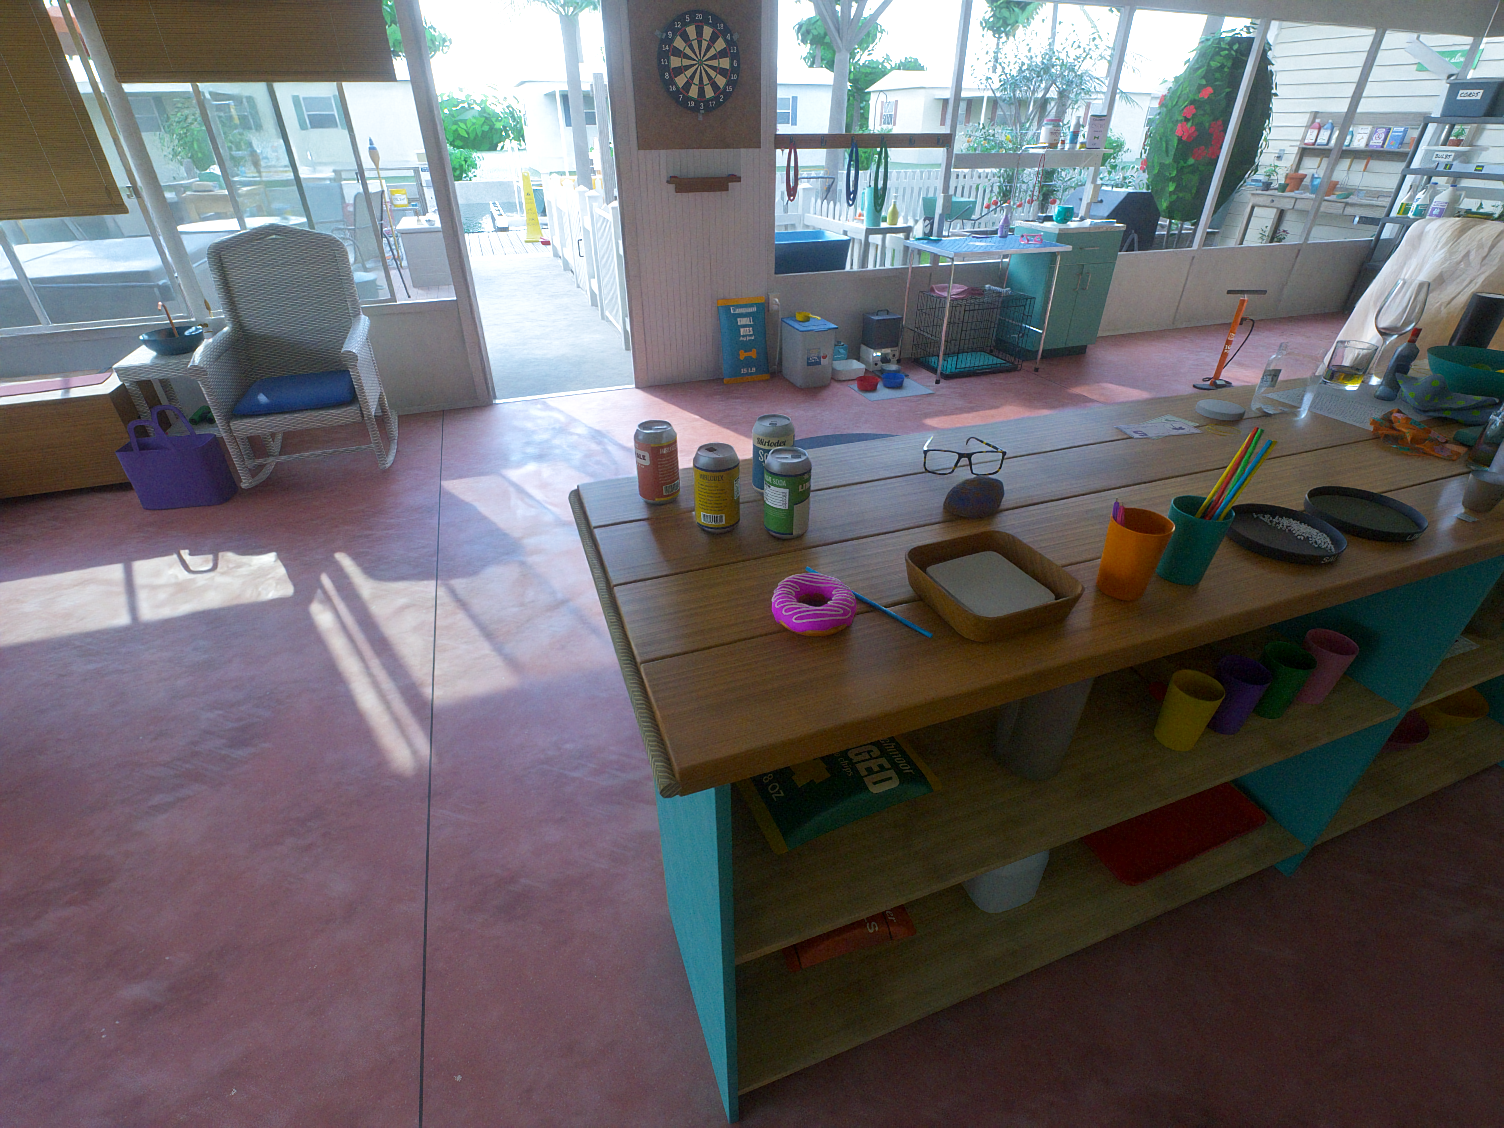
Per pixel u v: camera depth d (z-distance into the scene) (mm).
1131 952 1404
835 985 1252
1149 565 839
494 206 13210
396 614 2395
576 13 6921
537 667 2159
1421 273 3345
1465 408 1372
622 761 1839
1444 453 1256
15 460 3000
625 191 3854
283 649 2234
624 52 3537
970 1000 1329
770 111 3908
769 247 4295
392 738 1908
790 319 4438
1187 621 836
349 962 1391
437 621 2360
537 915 1478
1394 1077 1206
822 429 3836
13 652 2221
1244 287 5822
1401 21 4998
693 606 866
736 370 4469
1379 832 1636
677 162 3880
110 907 1485
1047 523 1043
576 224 6473
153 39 2857
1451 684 1321
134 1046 1256
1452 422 1403
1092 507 1086
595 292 6229
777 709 713
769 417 1093
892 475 1186
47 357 3371
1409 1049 1243
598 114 5371
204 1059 1240
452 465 3448
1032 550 894
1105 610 855
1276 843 1493
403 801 1729
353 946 1419
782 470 943
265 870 1565
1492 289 3128
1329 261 6008
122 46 2836
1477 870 1547
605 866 1577
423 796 1742
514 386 4493
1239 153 5417
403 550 2757
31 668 2154
